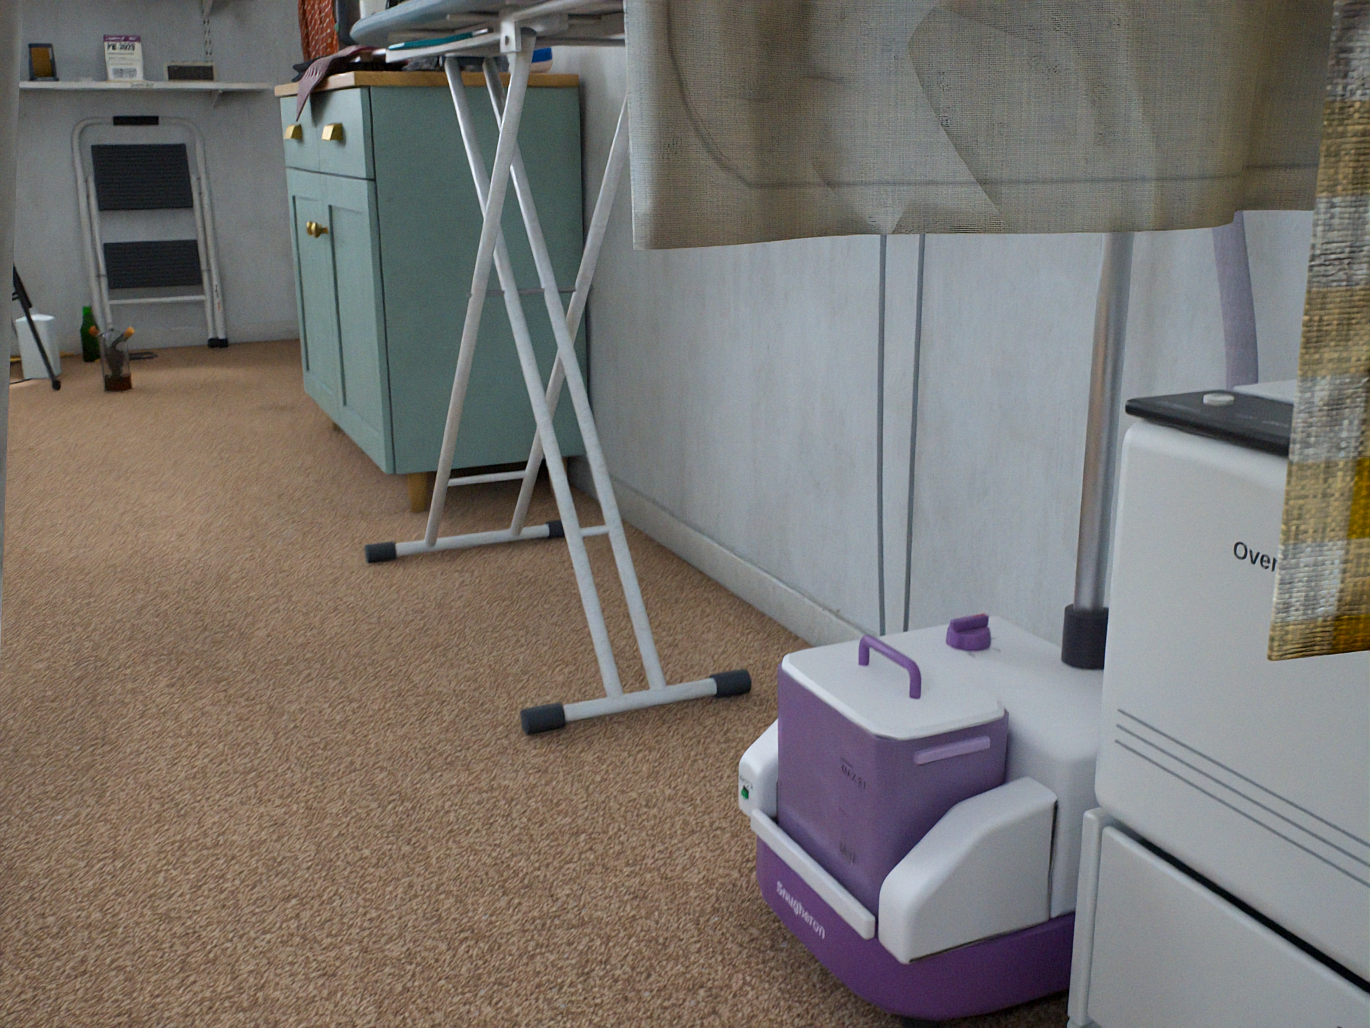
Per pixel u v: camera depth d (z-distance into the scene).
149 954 1.251
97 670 1.907
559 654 1.954
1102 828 1.013
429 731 1.708
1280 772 0.842
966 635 1.279
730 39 0.285
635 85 0.268
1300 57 0.369
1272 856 0.856
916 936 1.053
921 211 0.328
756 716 1.745
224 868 1.395
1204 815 0.906
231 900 1.337
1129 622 0.951
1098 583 1.223
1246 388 0.956
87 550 2.450
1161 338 1.287
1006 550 1.546
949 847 1.062
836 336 1.834
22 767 1.619
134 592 2.227
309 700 1.803
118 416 3.589
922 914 1.050
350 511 2.688
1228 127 0.327
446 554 2.414
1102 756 0.995
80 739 1.692
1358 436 0.205
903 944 1.057
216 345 4.654
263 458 3.123
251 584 2.262
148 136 4.535
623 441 2.608
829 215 0.323
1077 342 1.395
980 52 0.317
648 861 1.403
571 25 1.821
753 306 2.046
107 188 4.466
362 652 1.966
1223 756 0.884
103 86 4.214
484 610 2.134
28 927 1.294
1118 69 0.314
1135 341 1.319
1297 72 0.370
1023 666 1.246
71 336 4.576
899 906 1.056
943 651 1.283
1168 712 0.926
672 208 0.281
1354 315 0.199
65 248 4.515
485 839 1.449
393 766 1.615
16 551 2.447
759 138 0.299
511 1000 1.182
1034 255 1.441
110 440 3.314
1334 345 0.200
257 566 2.355
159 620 2.099
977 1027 1.142
